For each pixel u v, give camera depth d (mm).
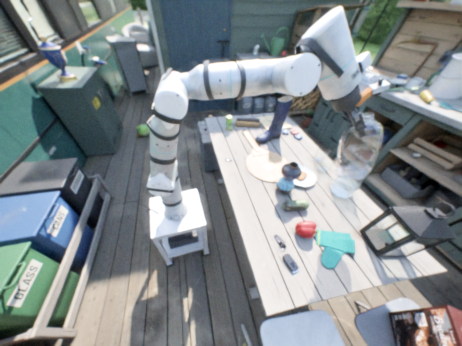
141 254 1481
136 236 1588
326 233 850
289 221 896
